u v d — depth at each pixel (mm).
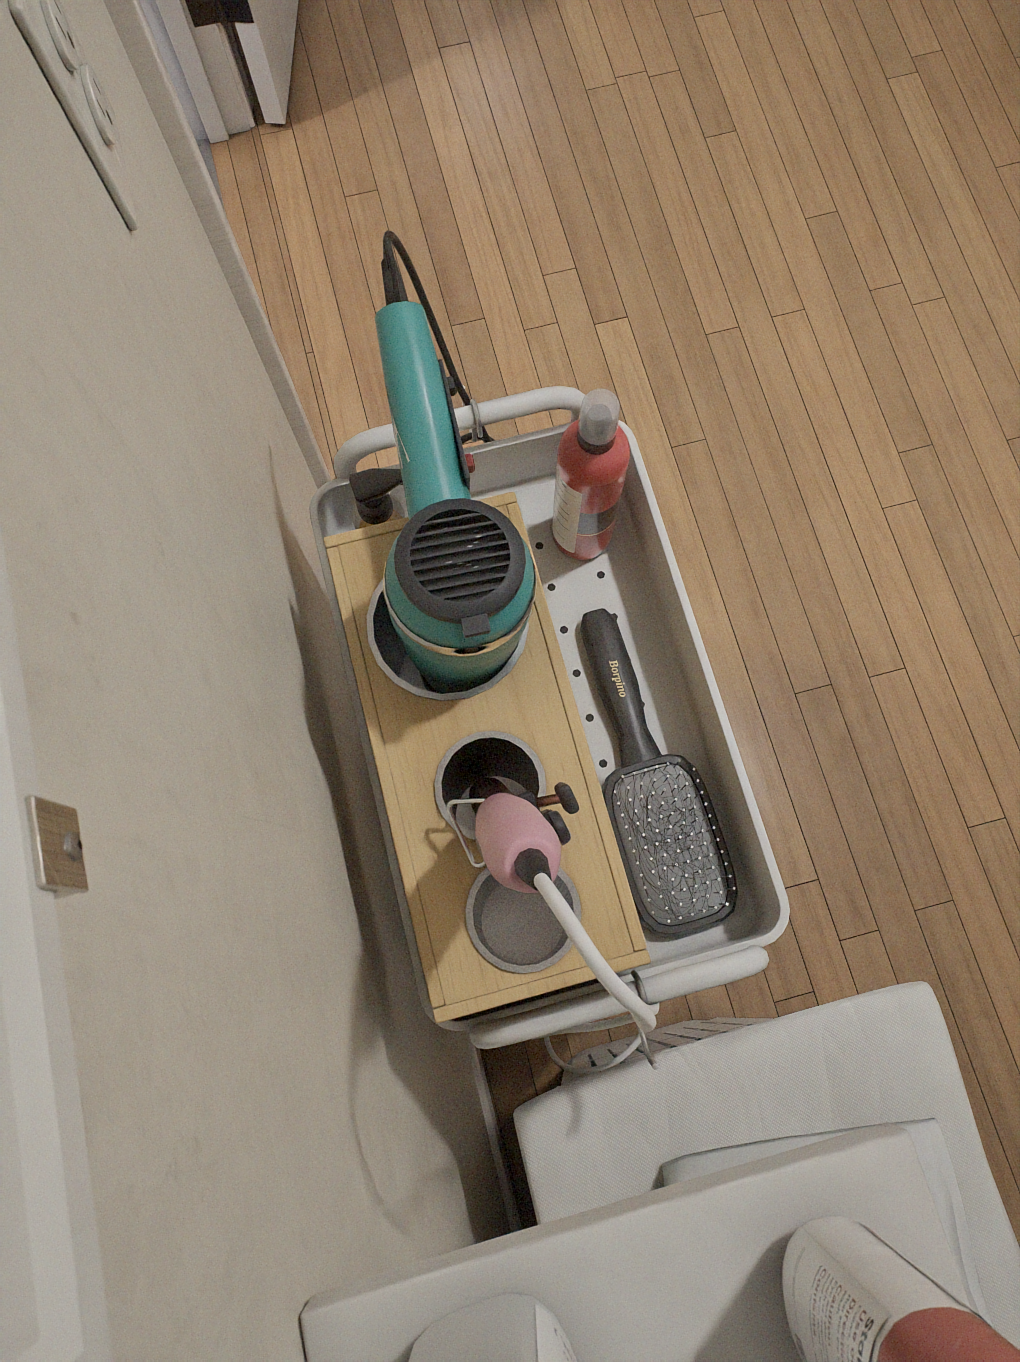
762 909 705
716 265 1699
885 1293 244
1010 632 1528
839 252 1705
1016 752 1478
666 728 756
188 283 620
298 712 611
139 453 390
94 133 439
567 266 1697
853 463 1601
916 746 1480
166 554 390
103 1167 210
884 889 1425
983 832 1447
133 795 283
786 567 1554
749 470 1598
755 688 1502
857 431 1616
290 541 791
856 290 1685
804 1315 279
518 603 534
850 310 1675
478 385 1637
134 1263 213
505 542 525
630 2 1844
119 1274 206
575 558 786
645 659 770
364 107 1781
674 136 1767
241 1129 304
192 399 531
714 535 1568
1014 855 1438
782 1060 754
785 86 1795
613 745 752
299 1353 307
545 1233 322
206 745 376
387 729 603
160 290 522
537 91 1792
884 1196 321
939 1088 753
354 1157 452
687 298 1681
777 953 1401
